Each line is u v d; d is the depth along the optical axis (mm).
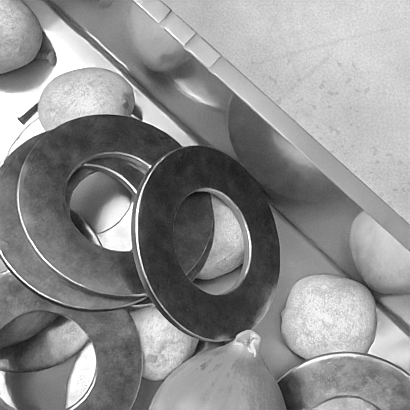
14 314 468
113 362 476
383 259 429
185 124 544
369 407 525
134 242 451
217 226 504
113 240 540
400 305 489
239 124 431
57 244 458
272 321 537
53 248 456
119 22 452
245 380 460
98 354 475
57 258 455
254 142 438
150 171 465
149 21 401
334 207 420
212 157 495
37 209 462
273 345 535
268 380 469
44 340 531
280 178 460
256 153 455
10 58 524
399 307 496
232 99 401
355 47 558
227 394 453
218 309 477
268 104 388
